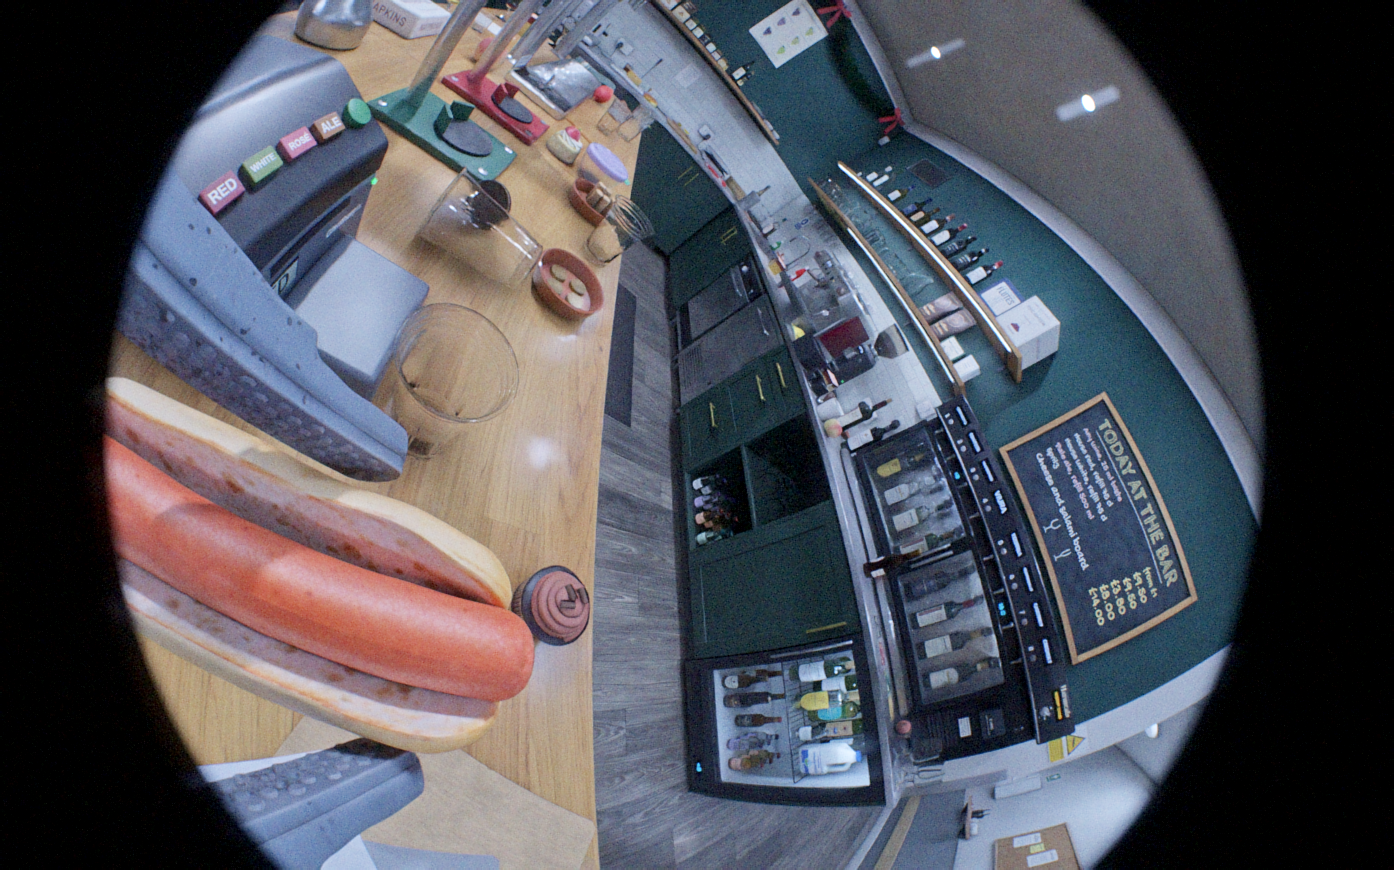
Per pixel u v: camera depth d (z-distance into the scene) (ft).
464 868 0.429
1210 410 2.035
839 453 5.460
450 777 0.551
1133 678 2.082
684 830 3.656
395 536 0.189
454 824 0.488
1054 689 2.290
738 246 8.603
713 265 9.020
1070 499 3.705
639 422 6.937
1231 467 1.637
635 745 3.932
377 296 0.739
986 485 3.786
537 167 1.899
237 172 0.251
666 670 4.929
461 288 1.169
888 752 2.784
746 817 4.503
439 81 1.409
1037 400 4.531
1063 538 3.617
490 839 0.520
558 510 1.169
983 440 3.993
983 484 3.819
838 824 6.153
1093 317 3.979
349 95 0.452
